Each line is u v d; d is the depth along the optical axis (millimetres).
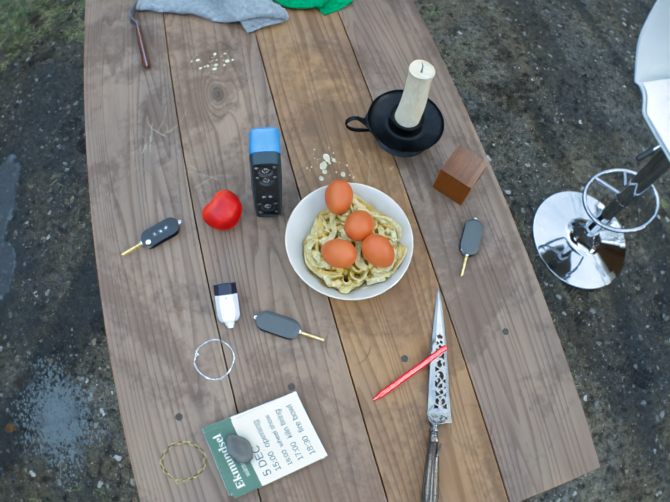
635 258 1853
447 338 898
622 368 1708
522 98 2041
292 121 1010
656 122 1130
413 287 922
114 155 955
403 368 875
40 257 1652
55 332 1578
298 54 1067
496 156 1933
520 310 926
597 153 1991
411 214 967
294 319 872
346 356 874
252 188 881
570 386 888
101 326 1601
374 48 1090
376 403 852
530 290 940
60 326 1586
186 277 892
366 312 900
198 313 874
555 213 1860
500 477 828
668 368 1723
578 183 1933
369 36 1101
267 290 897
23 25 1984
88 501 1420
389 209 918
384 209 923
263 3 1053
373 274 887
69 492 1421
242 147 982
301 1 1107
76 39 1966
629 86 2144
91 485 1438
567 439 857
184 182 949
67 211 1715
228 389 838
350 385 858
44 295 1613
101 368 1558
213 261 905
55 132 1812
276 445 807
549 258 1803
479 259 951
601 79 2134
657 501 1560
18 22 1990
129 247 900
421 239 953
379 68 1072
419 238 953
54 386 1522
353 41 1092
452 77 2039
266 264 912
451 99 1063
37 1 2039
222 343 862
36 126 1814
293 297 898
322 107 1027
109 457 1473
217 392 835
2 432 1451
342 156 994
